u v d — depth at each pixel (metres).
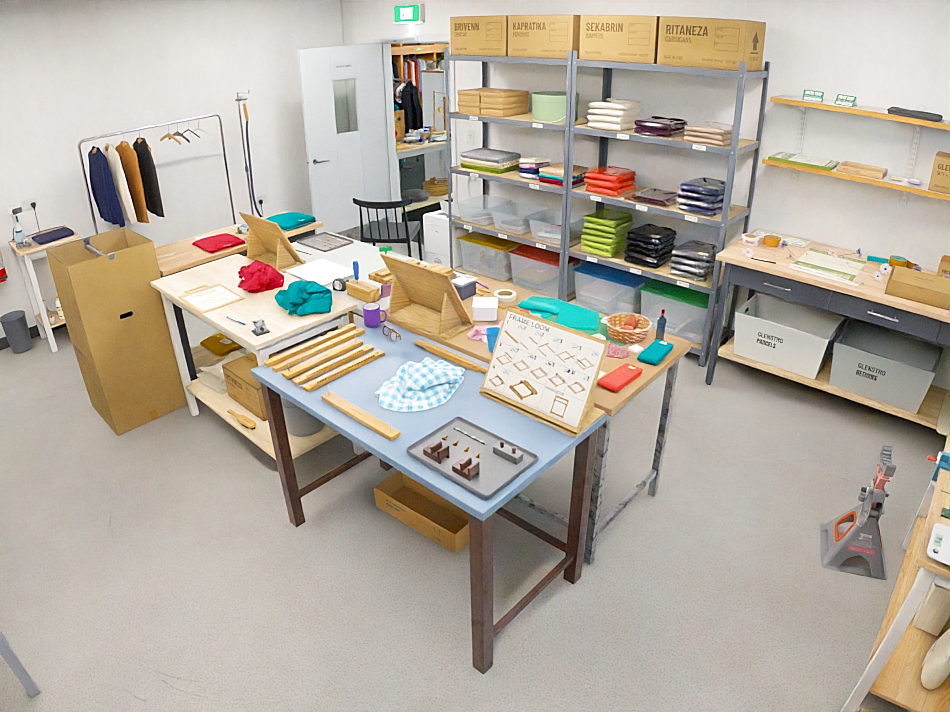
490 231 5.185
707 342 4.206
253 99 5.753
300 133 6.267
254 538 2.886
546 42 4.252
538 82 4.942
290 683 2.196
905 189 3.220
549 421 2.229
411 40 5.655
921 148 3.300
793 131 3.789
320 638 2.389
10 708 1.950
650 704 2.106
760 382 4.091
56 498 3.072
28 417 3.760
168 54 4.995
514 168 5.123
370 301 3.228
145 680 2.153
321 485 3.029
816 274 3.391
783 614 2.424
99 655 2.231
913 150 3.324
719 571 2.665
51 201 4.635
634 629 2.414
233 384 3.499
